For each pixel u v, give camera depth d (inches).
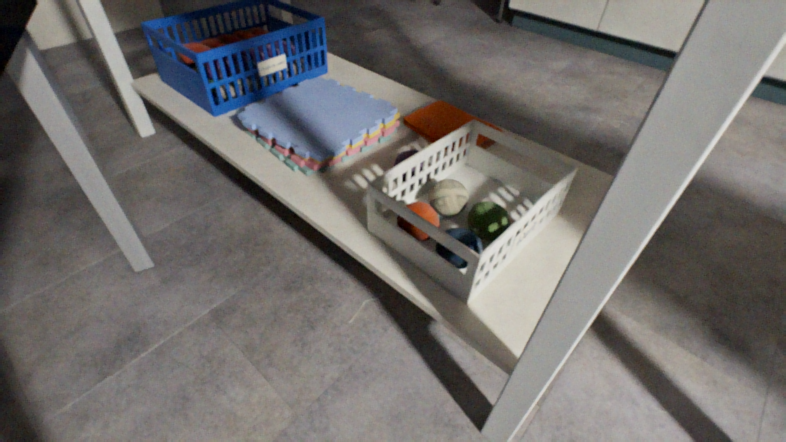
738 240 41.30
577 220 32.38
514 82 66.74
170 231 39.69
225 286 35.13
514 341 24.36
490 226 28.44
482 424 27.50
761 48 8.56
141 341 31.13
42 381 28.67
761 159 52.34
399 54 73.79
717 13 8.76
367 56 72.65
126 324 32.15
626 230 12.69
